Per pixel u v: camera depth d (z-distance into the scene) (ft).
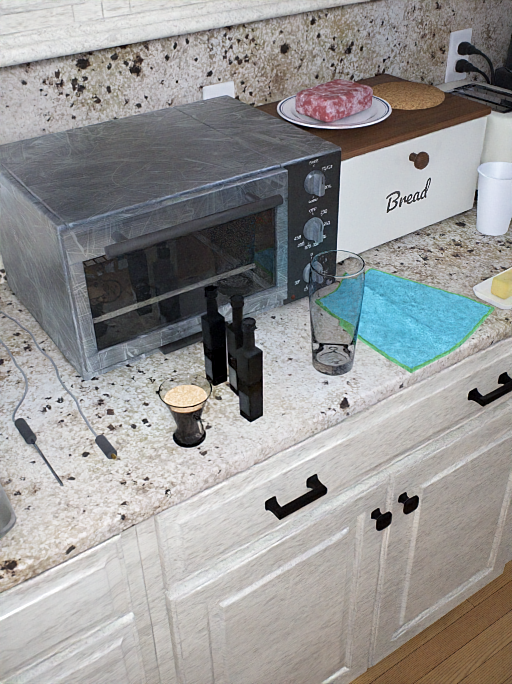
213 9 3.325
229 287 4.207
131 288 4.220
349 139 4.298
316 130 4.428
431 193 4.780
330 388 3.620
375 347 3.863
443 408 4.145
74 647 3.343
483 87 5.381
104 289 4.217
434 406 4.080
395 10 5.251
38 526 2.956
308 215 3.860
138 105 4.471
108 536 3.003
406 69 5.568
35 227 3.382
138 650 3.589
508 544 5.636
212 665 4.034
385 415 3.862
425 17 5.439
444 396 4.091
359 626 4.818
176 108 4.335
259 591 3.941
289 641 4.383
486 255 4.653
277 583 4.007
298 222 3.844
